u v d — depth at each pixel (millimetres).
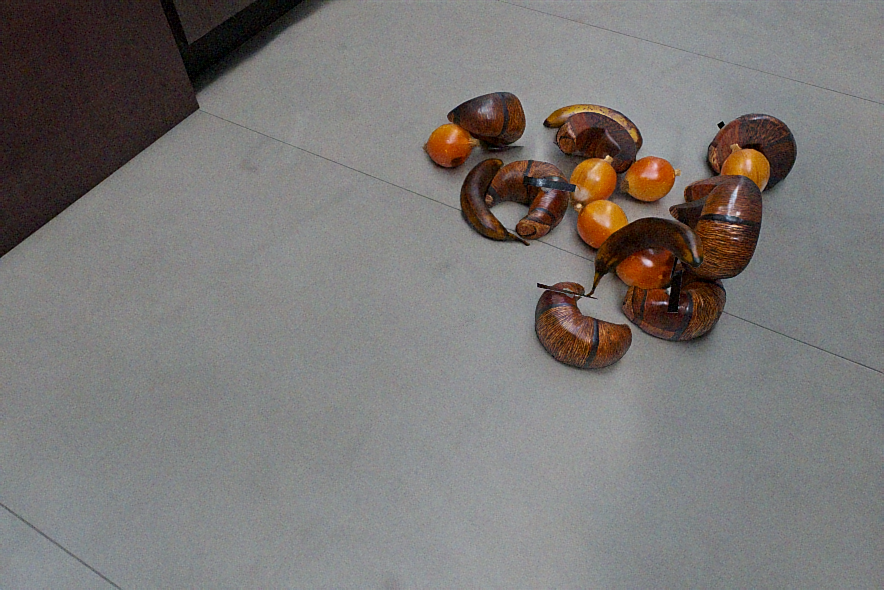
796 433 645
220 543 565
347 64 1070
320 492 597
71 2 730
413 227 824
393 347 703
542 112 992
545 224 789
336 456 620
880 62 1104
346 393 665
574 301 676
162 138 933
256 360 689
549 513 588
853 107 1016
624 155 840
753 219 618
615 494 600
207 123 958
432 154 873
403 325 723
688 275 722
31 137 751
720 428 647
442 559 560
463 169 900
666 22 1181
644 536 576
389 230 820
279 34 1128
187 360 688
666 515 589
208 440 628
